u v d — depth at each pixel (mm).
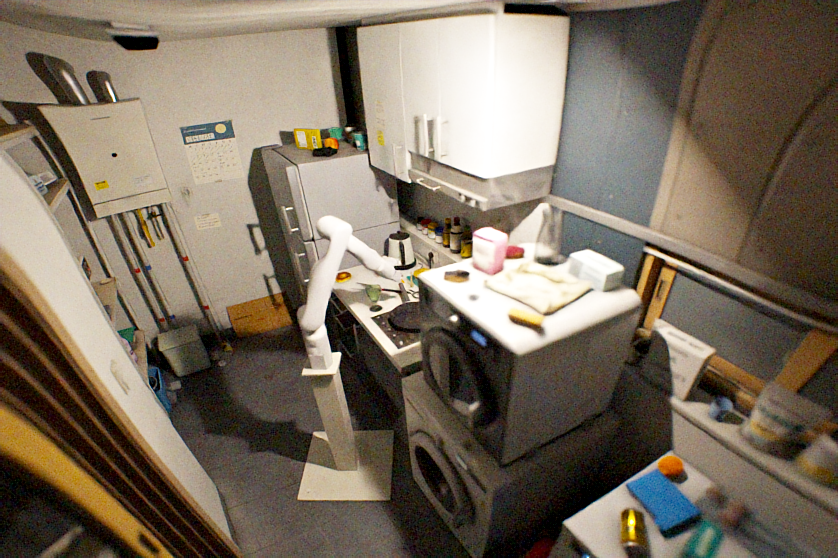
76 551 878
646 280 1462
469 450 1427
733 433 1189
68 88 1971
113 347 1376
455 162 1588
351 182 2348
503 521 1502
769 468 1097
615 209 1436
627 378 1485
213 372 2985
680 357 1275
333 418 1974
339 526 1978
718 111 1027
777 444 1097
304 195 2261
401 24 1570
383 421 2546
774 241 1019
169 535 1460
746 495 1196
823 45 870
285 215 2296
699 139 1101
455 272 1338
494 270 1315
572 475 1586
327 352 1757
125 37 1228
